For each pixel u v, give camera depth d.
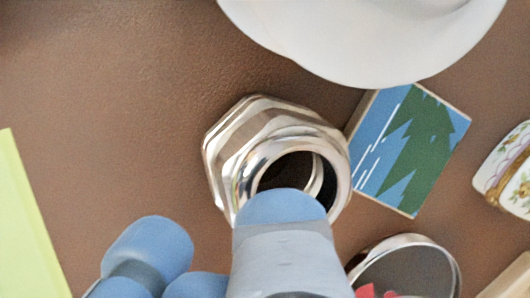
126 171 0.262
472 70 0.302
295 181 0.271
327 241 0.122
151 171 0.265
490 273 0.353
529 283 0.348
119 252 0.182
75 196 0.258
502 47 0.304
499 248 0.349
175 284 0.163
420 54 0.195
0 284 0.257
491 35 0.299
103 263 0.186
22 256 0.257
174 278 0.185
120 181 0.262
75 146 0.251
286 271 0.095
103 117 0.251
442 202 0.323
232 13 0.228
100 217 0.264
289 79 0.272
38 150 0.246
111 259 0.184
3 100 0.235
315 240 0.117
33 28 0.230
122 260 0.182
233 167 0.228
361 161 0.287
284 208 0.148
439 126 0.295
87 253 0.268
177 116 0.261
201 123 0.266
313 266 0.097
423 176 0.301
